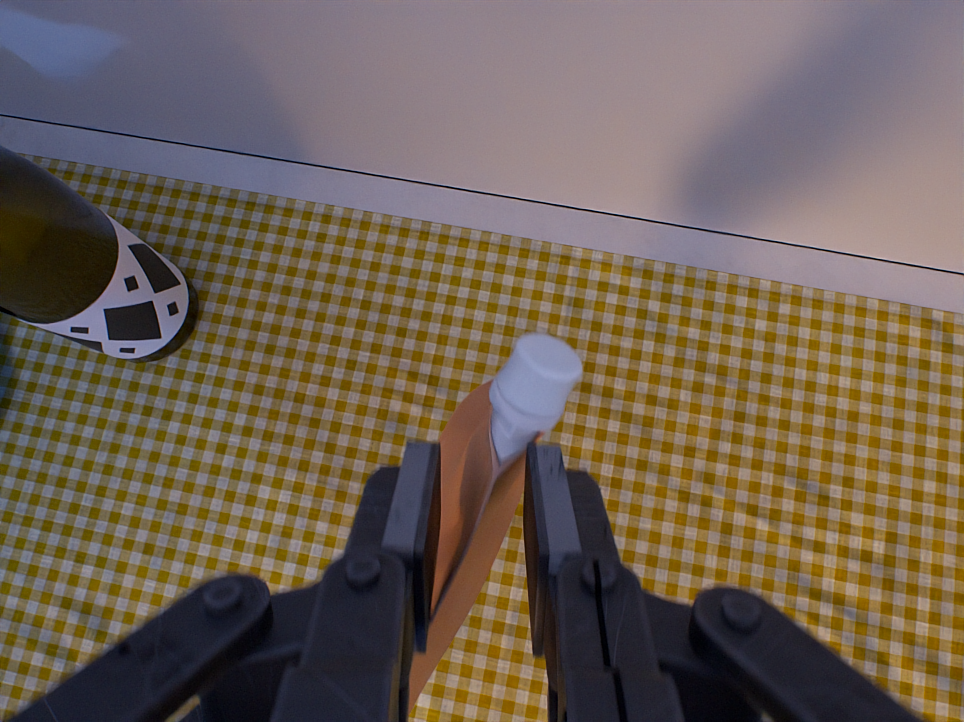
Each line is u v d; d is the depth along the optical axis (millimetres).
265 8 322
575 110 353
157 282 389
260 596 87
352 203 470
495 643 399
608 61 310
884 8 250
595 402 430
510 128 382
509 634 400
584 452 423
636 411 427
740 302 441
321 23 325
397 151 435
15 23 376
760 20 268
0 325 459
